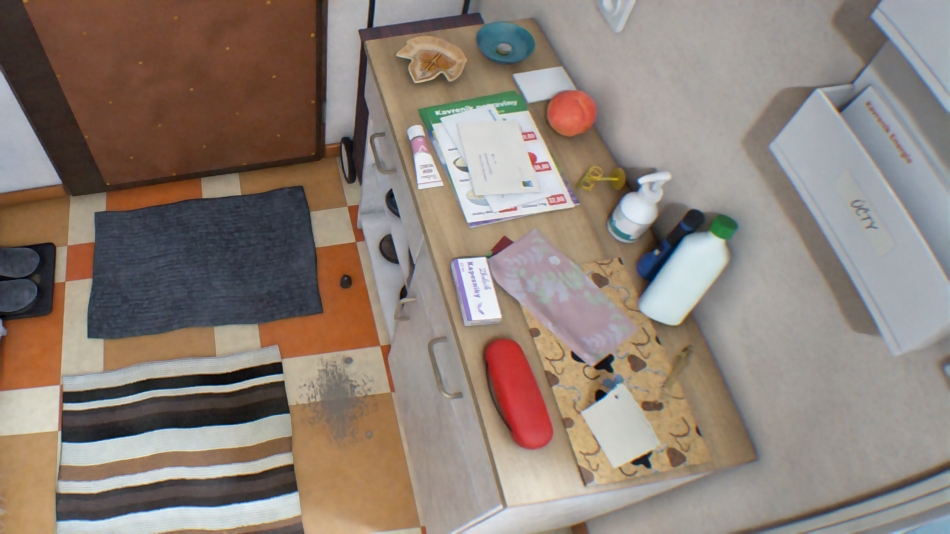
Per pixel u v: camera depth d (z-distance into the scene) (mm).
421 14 1631
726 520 855
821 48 613
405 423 1481
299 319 1791
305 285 1838
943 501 473
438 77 1242
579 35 1138
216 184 2098
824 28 604
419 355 1253
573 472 814
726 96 781
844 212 560
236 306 1834
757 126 732
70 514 1573
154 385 1737
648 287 898
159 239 2005
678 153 902
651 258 922
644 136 984
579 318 925
